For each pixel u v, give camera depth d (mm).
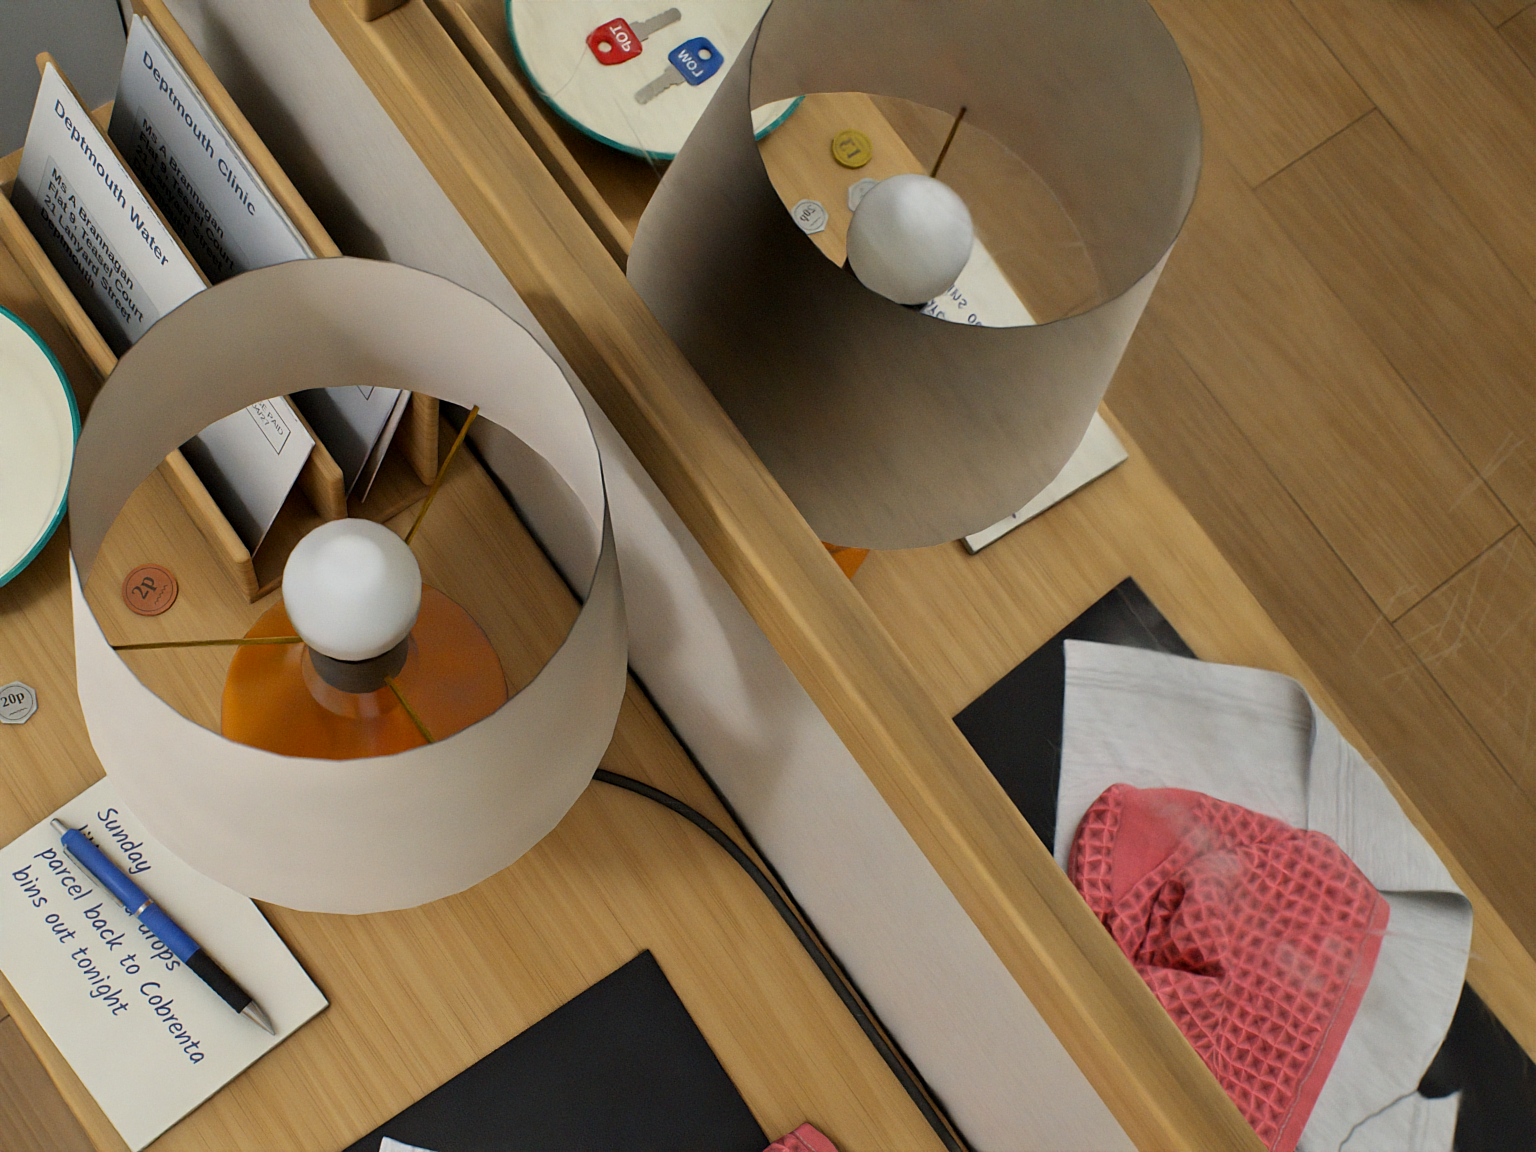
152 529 936
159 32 879
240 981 876
